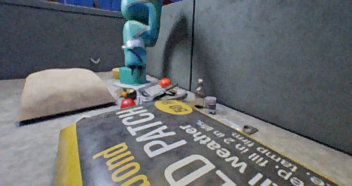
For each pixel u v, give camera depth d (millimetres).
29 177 296
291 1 436
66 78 599
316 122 429
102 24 1171
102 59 1224
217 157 226
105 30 1192
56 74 645
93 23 1135
